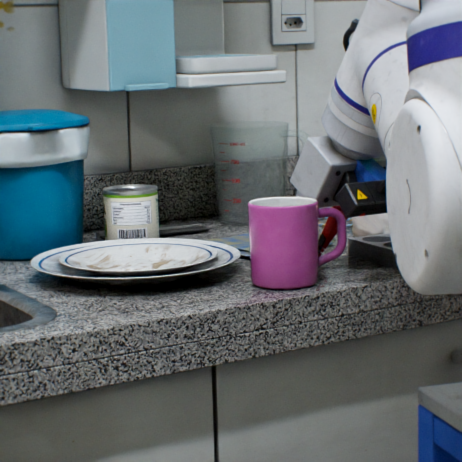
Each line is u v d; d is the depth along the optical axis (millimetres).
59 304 1312
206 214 1888
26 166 1530
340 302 1347
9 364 1156
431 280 922
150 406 1268
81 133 1574
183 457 1297
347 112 1331
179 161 1876
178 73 1691
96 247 1525
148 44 1639
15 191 1541
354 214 1327
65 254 1478
